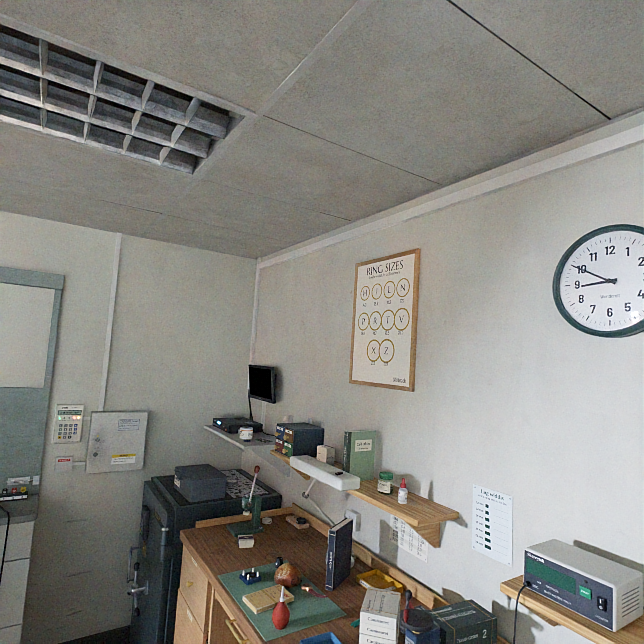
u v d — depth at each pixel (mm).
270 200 1974
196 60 1052
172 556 2132
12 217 2410
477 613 1254
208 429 2836
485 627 1219
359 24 910
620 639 891
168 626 2130
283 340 2720
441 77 1058
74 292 2559
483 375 1468
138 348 2739
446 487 1551
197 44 996
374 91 1129
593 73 1011
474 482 1456
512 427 1360
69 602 2483
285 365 2664
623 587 926
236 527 2063
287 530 2115
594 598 938
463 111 1193
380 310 1937
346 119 1269
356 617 1434
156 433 2777
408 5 854
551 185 1331
